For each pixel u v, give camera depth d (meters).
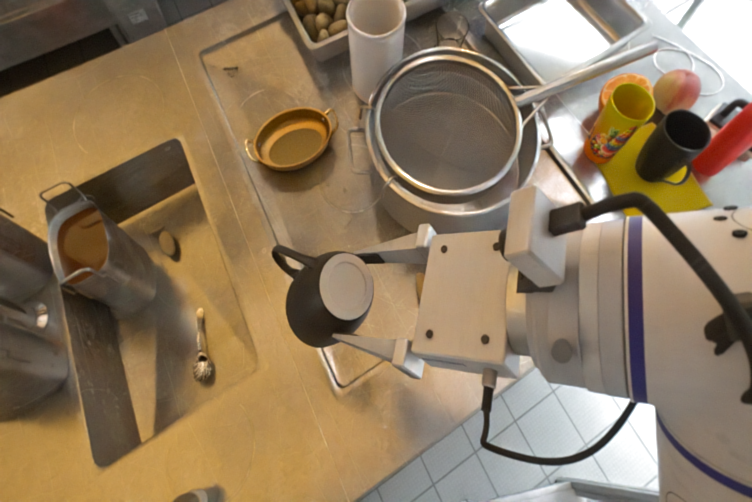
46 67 2.227
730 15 2.289
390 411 0.669
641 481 1.462
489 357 0.270
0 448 0.657
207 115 0.898
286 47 0.989
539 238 0.198
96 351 0.782
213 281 0.917
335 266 0.371
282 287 0.750
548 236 0.204
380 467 0.639
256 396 0.680
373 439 0.654
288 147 0.880
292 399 0.678
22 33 1.934
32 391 0.645
